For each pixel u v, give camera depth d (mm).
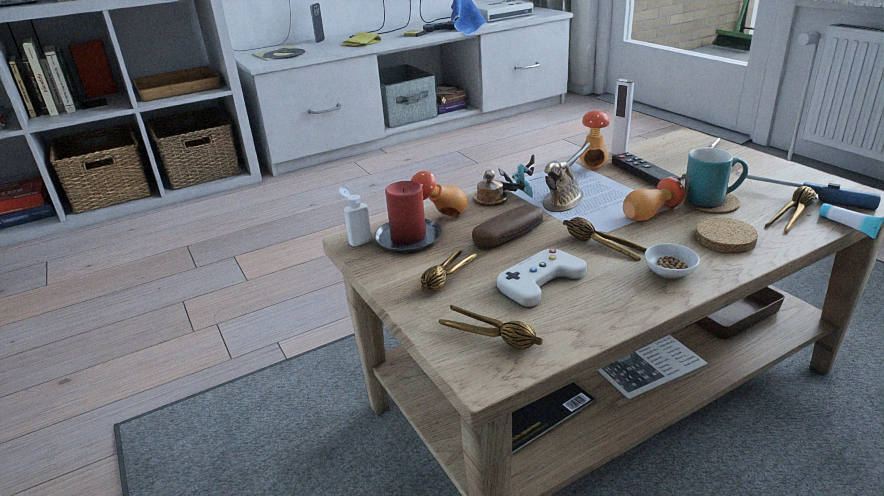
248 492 1195
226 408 1401
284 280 1879
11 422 1412
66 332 1709
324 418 1355
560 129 2909
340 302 1757
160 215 2341
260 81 2405
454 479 1026
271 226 2203
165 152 2366
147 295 1851
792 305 1380
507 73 2975
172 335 1667
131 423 1378
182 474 1243
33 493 1232
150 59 2541
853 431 1236
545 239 1125
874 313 1559
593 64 3309
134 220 2316
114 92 2446
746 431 1253
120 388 1492
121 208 2335
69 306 1824
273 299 1791
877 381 1352
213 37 2368
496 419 825
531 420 1121
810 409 1294
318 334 1632
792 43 2369
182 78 2537
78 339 1677
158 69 2571
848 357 1424
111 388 1494
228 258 2019
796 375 1383
